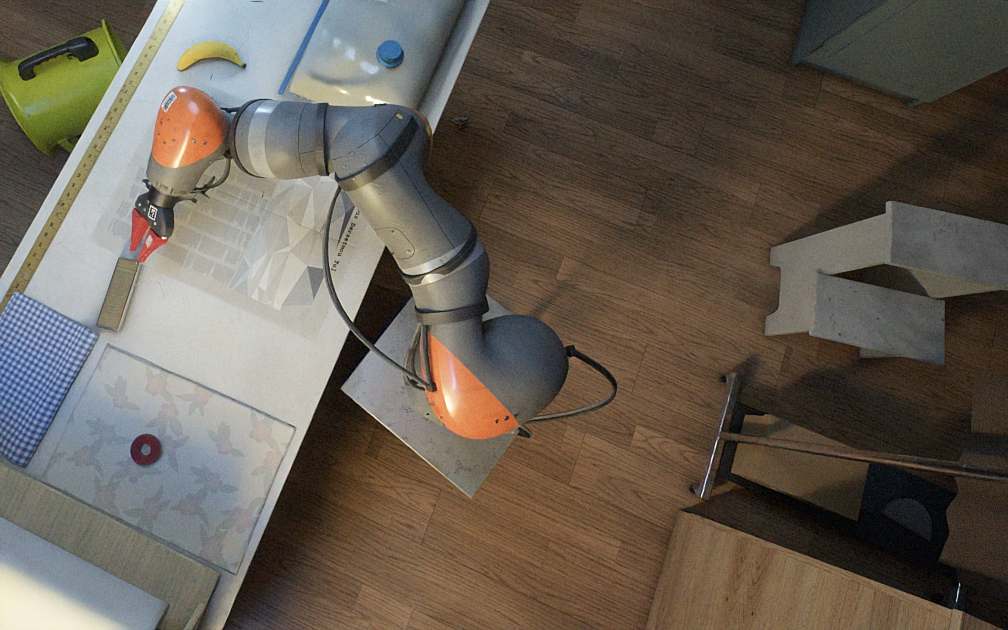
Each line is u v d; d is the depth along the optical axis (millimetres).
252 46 1357
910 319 1809
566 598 1879
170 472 1145
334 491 1971
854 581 1266
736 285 2095
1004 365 2008
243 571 1102
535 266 2130
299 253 1240
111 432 1165
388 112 845
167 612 1018
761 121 2236
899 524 1810
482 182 2209
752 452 1807
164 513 1128
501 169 2219
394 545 1928
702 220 2153
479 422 883
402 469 1982
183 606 1077
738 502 1931
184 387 1182
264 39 1361
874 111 2233
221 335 1205
